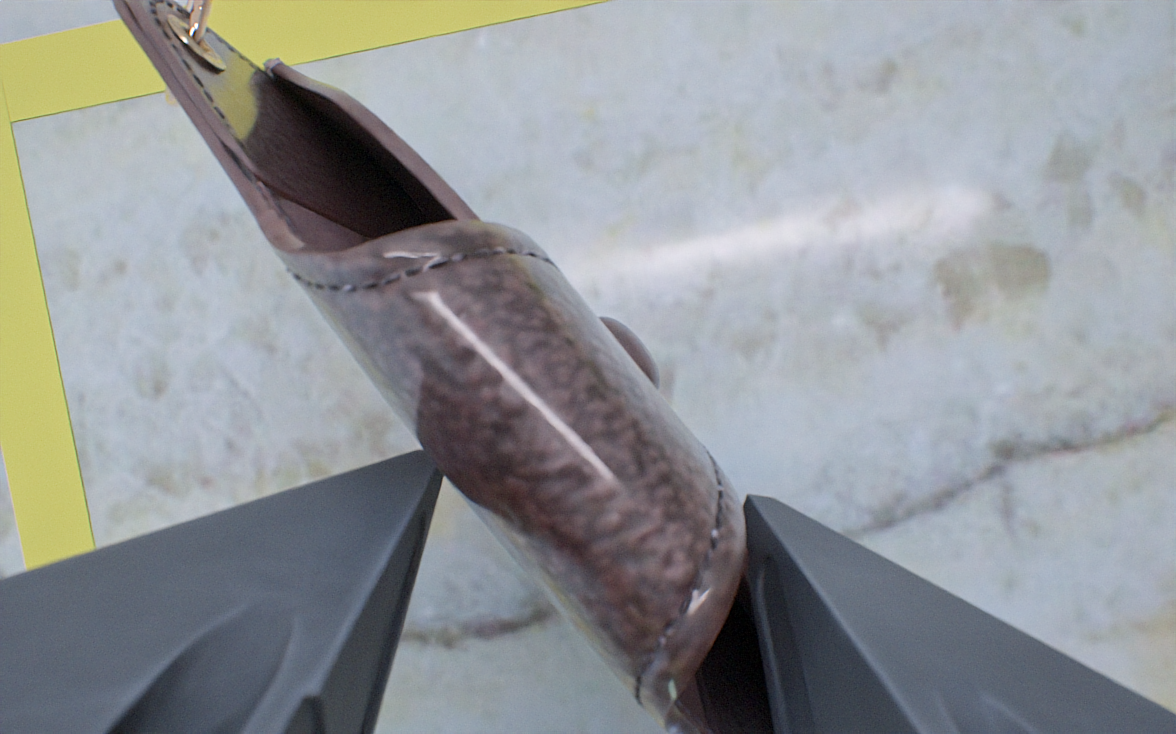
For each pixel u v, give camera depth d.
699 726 0.082
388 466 0.086
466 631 0.171
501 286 0.069
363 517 0.071
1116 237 0.158
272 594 0.055
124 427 0.175
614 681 0.169
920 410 0.162
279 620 0.053
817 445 0.164
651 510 0.067
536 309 0.070
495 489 0.070
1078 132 0.158
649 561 0.066
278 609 0.053
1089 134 0.158
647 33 0.163
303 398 0.172
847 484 0.164
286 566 0.059
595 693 0.170
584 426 0.067
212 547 0.060
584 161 0.165
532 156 0.166
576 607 0.071
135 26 0.085
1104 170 0.158
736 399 0.165
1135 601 0.161
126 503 0.176
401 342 0.068
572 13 0.164
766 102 0.162
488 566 0.170
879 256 0.162
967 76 0.159
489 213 0.167
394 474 0.084
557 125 0.165
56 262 0.175
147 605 0.051
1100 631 0.161
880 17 0.160
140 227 0.173
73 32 0.172
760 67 0.162
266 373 0.172
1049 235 0.159
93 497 0.176
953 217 0.160
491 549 0.170
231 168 0.083
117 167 0.173
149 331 0.174
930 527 0.163
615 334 0.115
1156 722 0.056
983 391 0.161
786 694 0.076
